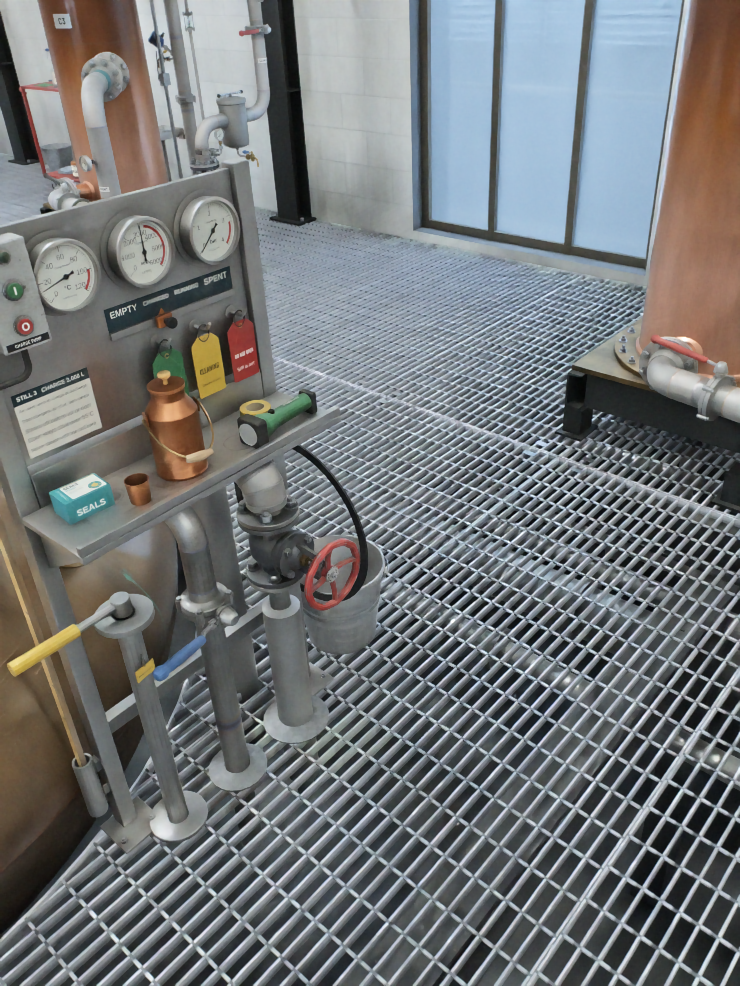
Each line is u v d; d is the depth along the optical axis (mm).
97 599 2124
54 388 1504
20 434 1484
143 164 5329
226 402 1811
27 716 1856
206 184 1604
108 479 1622
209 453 1523
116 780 1947
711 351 3131
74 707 1948
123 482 1610
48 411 1510
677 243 3040
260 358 1844
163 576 2402
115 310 1545
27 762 1830
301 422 1782
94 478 1540
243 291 1761
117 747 2135
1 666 1867
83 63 4947
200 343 1686
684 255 3031
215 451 1695
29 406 1479
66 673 1770
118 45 4960
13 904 1962
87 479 1538
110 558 2240
